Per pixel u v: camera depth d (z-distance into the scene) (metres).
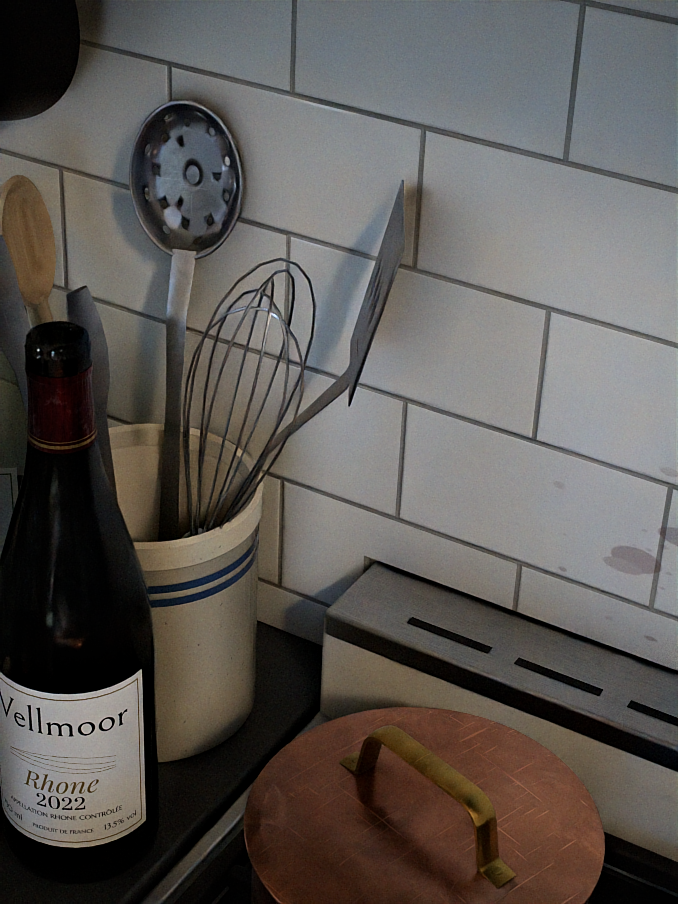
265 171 0.954
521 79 0.851
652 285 0.865
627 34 0.813
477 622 0.995
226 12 0.921
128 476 1.029
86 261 1.051
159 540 1.034
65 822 0.894
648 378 0.889
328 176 0.934
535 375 0.924
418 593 1.016
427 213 0.913
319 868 0.797
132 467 1.026
